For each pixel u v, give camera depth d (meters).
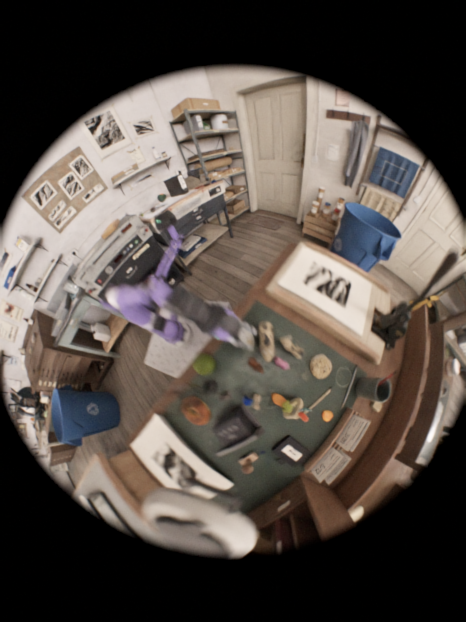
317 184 1.051
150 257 1.068
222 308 0.245
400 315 0.206
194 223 1.210
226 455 0.271
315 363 0.339
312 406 0.293
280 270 0.489
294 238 1.636
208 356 0.378
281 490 0.172
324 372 0.321
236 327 0.245
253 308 0.474
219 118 0.574
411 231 0.532
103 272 0.739
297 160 0.975
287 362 0.362
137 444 0.288
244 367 0.394
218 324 0.230
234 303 1.355
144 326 0.397
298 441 0.255
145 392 1.101
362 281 0.391
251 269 1.508
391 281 1.049
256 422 0.302
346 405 0.266
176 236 0.496
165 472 0.232
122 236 0.728
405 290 0.933
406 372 0.204
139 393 1.103
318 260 0.476
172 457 0.265
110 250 0.705
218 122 0.627
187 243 1.613
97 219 0.756
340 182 0.828
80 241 0.718
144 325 0.392
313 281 0.440
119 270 0.871
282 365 0.349
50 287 0.587
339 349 0.349
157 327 0.446
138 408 1.024
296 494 0.129
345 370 0.315
